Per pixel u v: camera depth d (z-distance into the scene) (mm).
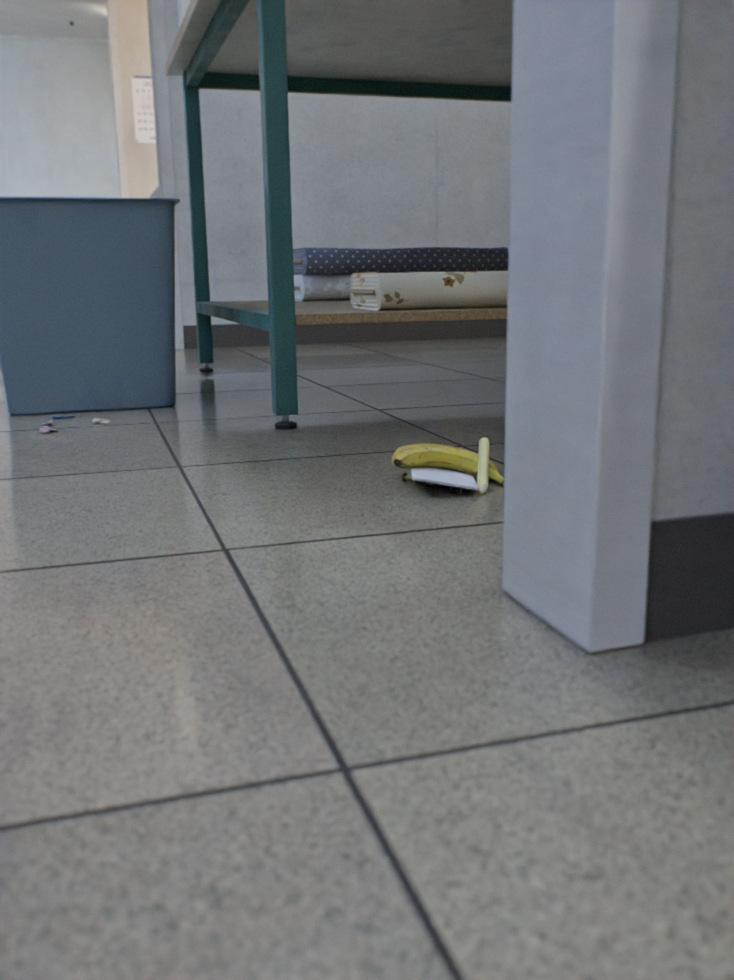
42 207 1764
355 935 376
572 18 601
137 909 393
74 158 8930
